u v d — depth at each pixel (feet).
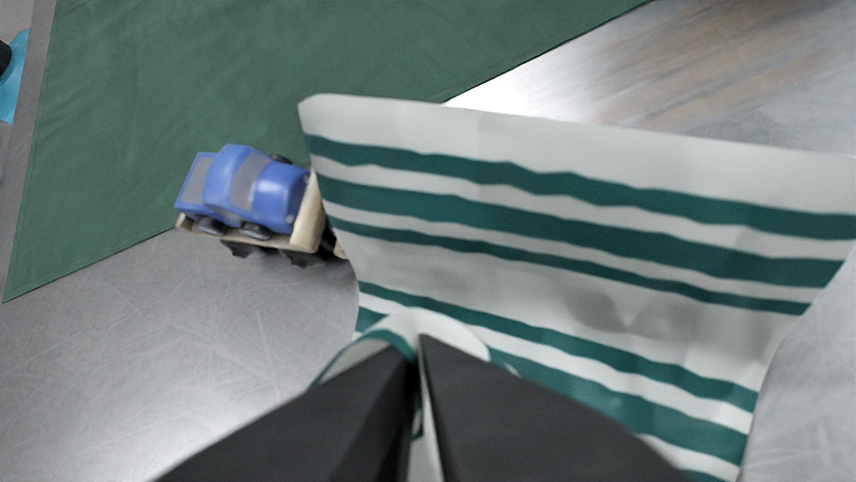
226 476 0.179
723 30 0.626
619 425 0.184
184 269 0.803
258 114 0.870
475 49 0.751
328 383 0.270
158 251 0.838
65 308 0.867
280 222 0.616
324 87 0.836
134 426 0.726
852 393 0.458
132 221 0.884
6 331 0.899
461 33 0.772
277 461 0.187
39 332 0.868
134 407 0.738
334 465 0.181
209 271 0.783
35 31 1.272
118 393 0.759
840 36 0.574
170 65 1.013
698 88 0.610
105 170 0.964
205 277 0.781
